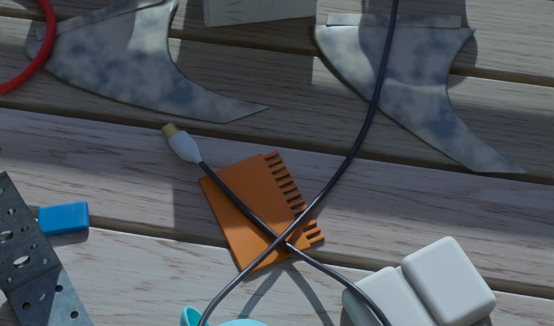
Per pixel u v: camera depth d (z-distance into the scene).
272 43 0.642
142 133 0.602
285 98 0.615
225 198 0.570
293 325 0.527
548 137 0.592
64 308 0.533
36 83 0.628
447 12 0.651
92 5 0.665
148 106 0.612
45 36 0.634
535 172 0.578
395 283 0.517
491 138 0.592
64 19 0.663
